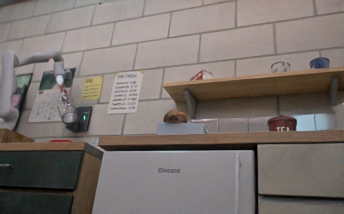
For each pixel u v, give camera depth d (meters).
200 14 2.042
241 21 1.899
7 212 1.223
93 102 2.047
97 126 1.949
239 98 1.686
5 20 2.849
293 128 1.088
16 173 1.292
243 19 1.900
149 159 1.050
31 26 2.664
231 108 1.677
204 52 1.900
